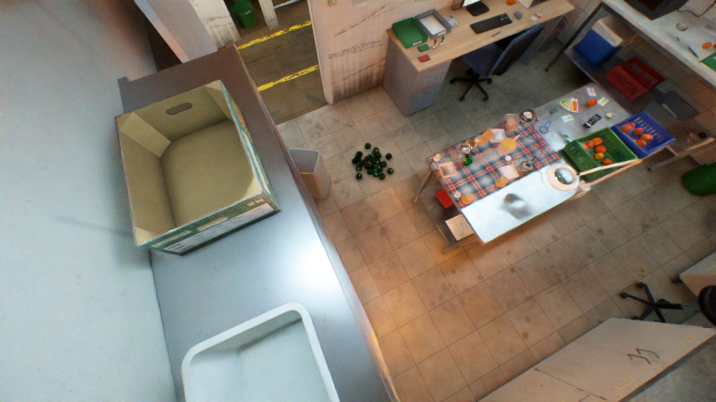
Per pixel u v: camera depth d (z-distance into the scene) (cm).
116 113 83.0
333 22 231.6
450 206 240.3
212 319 62.0
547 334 224.4
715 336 145.2
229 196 73.0
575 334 223.7
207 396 47.2
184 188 74.4
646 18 235.9
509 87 324.5
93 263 52.6
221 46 365.2
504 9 269.0
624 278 239.1
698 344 149.1
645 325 187.4
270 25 370.5
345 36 249.5
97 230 56.9
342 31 243.4
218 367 52.6
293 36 369.5
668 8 226.9
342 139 303.4
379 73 315.4
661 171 277.0
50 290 43.1
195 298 63.9
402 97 297.8
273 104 325.5
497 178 181.3
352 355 58.4
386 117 313.1
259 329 53.1
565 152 187.9
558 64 336.0
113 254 58.1
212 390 48.8
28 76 57.5
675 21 233.4
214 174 75.7
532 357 218.5
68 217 51.8
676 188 269.6
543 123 197.5
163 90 88.9
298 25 377.6
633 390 141.8
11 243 40.8
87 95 73.5
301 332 60.1
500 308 232.9
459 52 248.6
